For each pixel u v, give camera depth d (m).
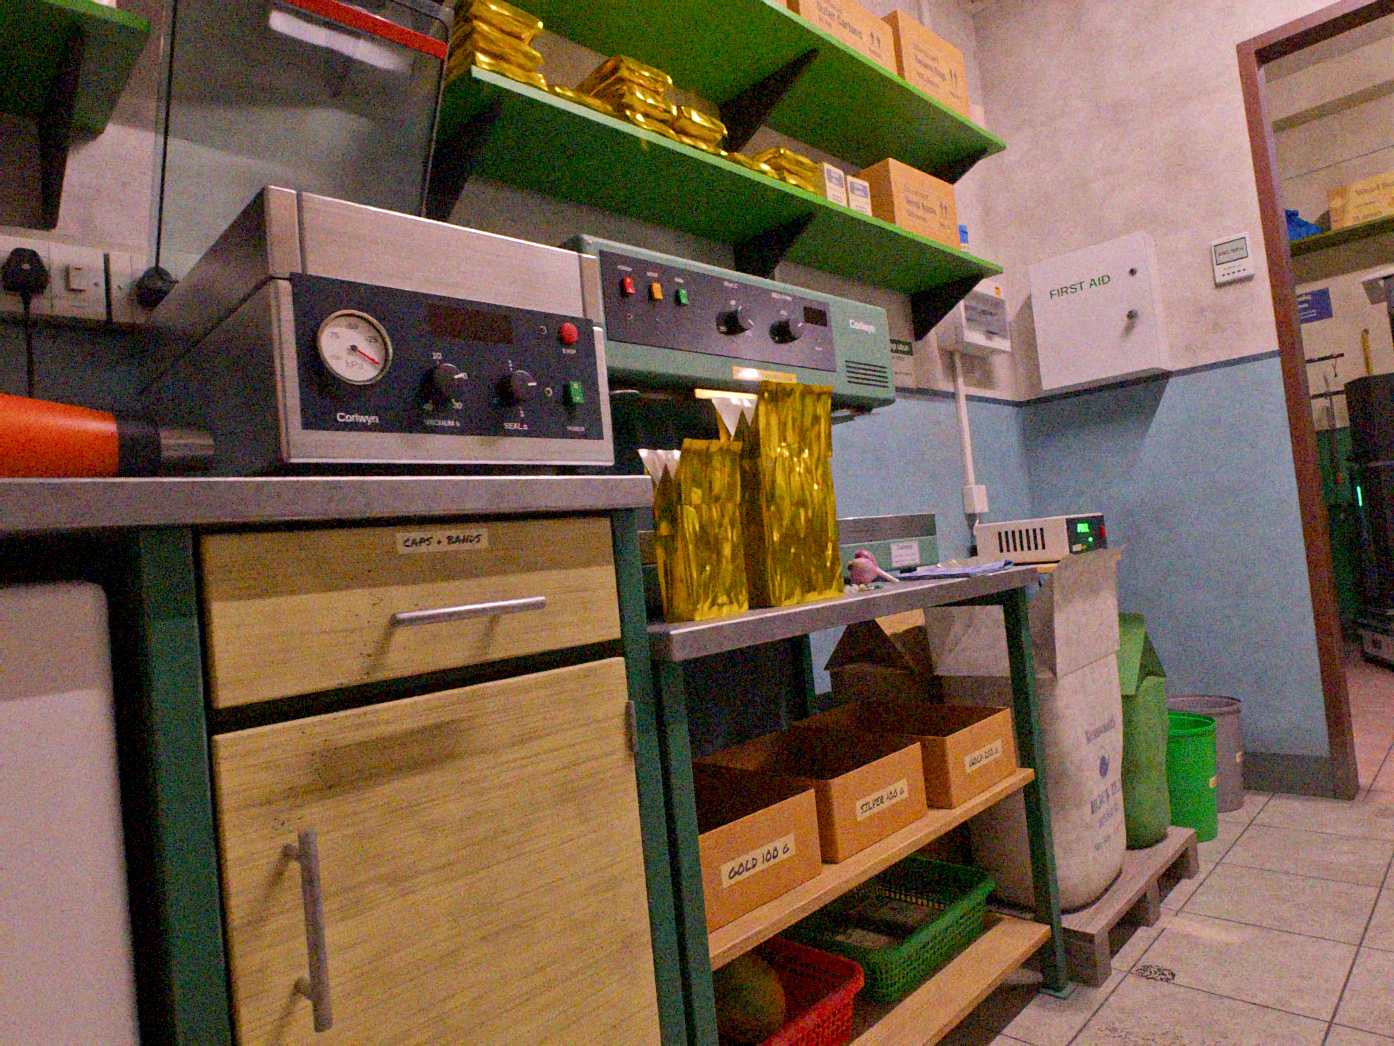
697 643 0.889
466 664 0.726
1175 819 2.056
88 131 1.024
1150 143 2.510
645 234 1.681
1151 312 2.409
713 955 0.901
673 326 1.181
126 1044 0.545
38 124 0.992
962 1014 1.230
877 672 1.783
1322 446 4.663
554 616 0.793
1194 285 2.443
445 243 0.761
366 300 0.703
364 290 0.702
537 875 0.752
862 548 1.423
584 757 0.801
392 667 0.679
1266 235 2.307
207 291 0.767
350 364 0.686
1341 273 4.570
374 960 0.645
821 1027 1.130
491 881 0.720
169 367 0.874
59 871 0.530
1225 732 2.225
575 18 1.527
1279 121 4.605
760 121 1.796
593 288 0.878
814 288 2.065
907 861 1.601
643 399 1.198
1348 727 2.254
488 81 1.151
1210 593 2.443
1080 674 1.595
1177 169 2.462
